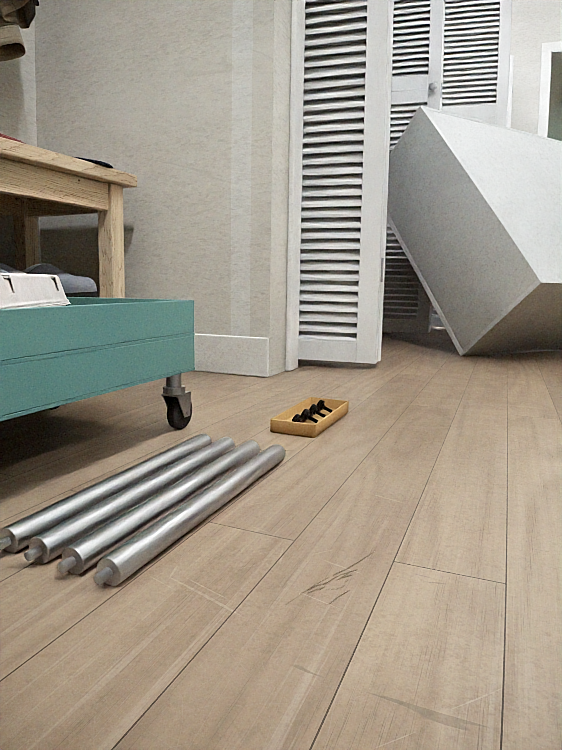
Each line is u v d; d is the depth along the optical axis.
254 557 0.412
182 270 1.268
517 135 1.885
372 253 1.284
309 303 1.369
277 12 1.101
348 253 1.315
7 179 0.930
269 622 0.331
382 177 1.249
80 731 0.242
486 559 0.411
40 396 0.506
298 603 0.352
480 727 0.248
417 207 1.744
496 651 0.304
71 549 0.378
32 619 0.326
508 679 0.281
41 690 0.267
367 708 0.261
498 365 1.453
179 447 0.619
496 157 1.696
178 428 0.767
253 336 1.218
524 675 0.283
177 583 0.373
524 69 4.121
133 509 0.446
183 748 0.235
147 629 0.321
